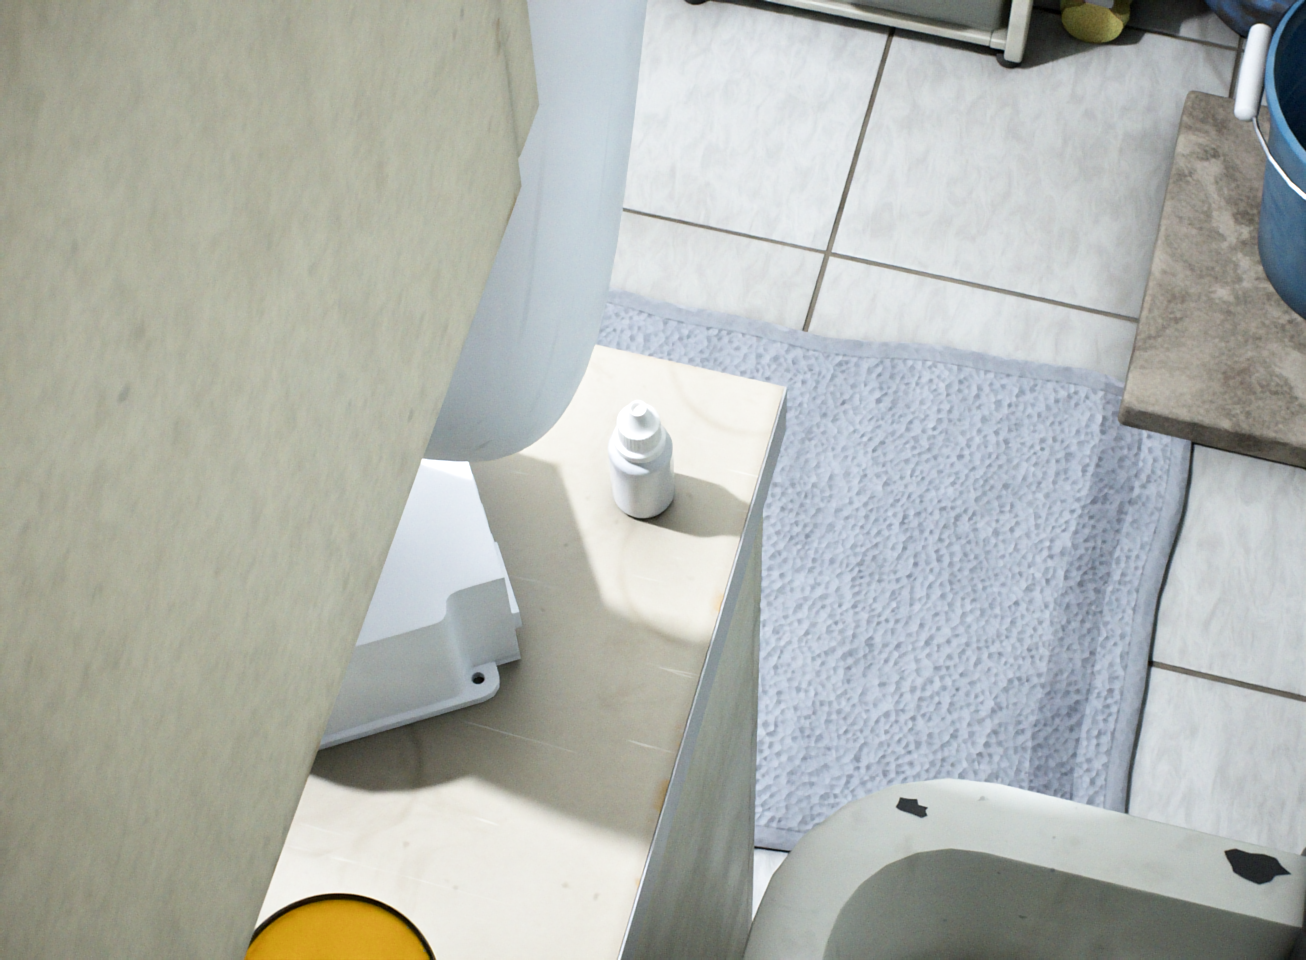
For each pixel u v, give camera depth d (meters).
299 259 0.344
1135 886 0.977
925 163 2.101
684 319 2.027
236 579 0.350
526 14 0.446
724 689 1.061
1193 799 1.830
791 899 0.980
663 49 2.166
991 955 1.065
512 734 0.931
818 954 0.969
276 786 0.395
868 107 2.133
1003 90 2.134
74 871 0.310
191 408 0.314
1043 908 1.012
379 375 0.400
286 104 0.323
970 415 1.977
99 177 0.267
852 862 0.986
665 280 2.055
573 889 0.902
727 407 0.993
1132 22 2.165
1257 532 1.930
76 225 0.264
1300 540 1.926
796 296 2.043
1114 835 0.987
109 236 0.274
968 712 1.860
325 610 0.400
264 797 0.390
